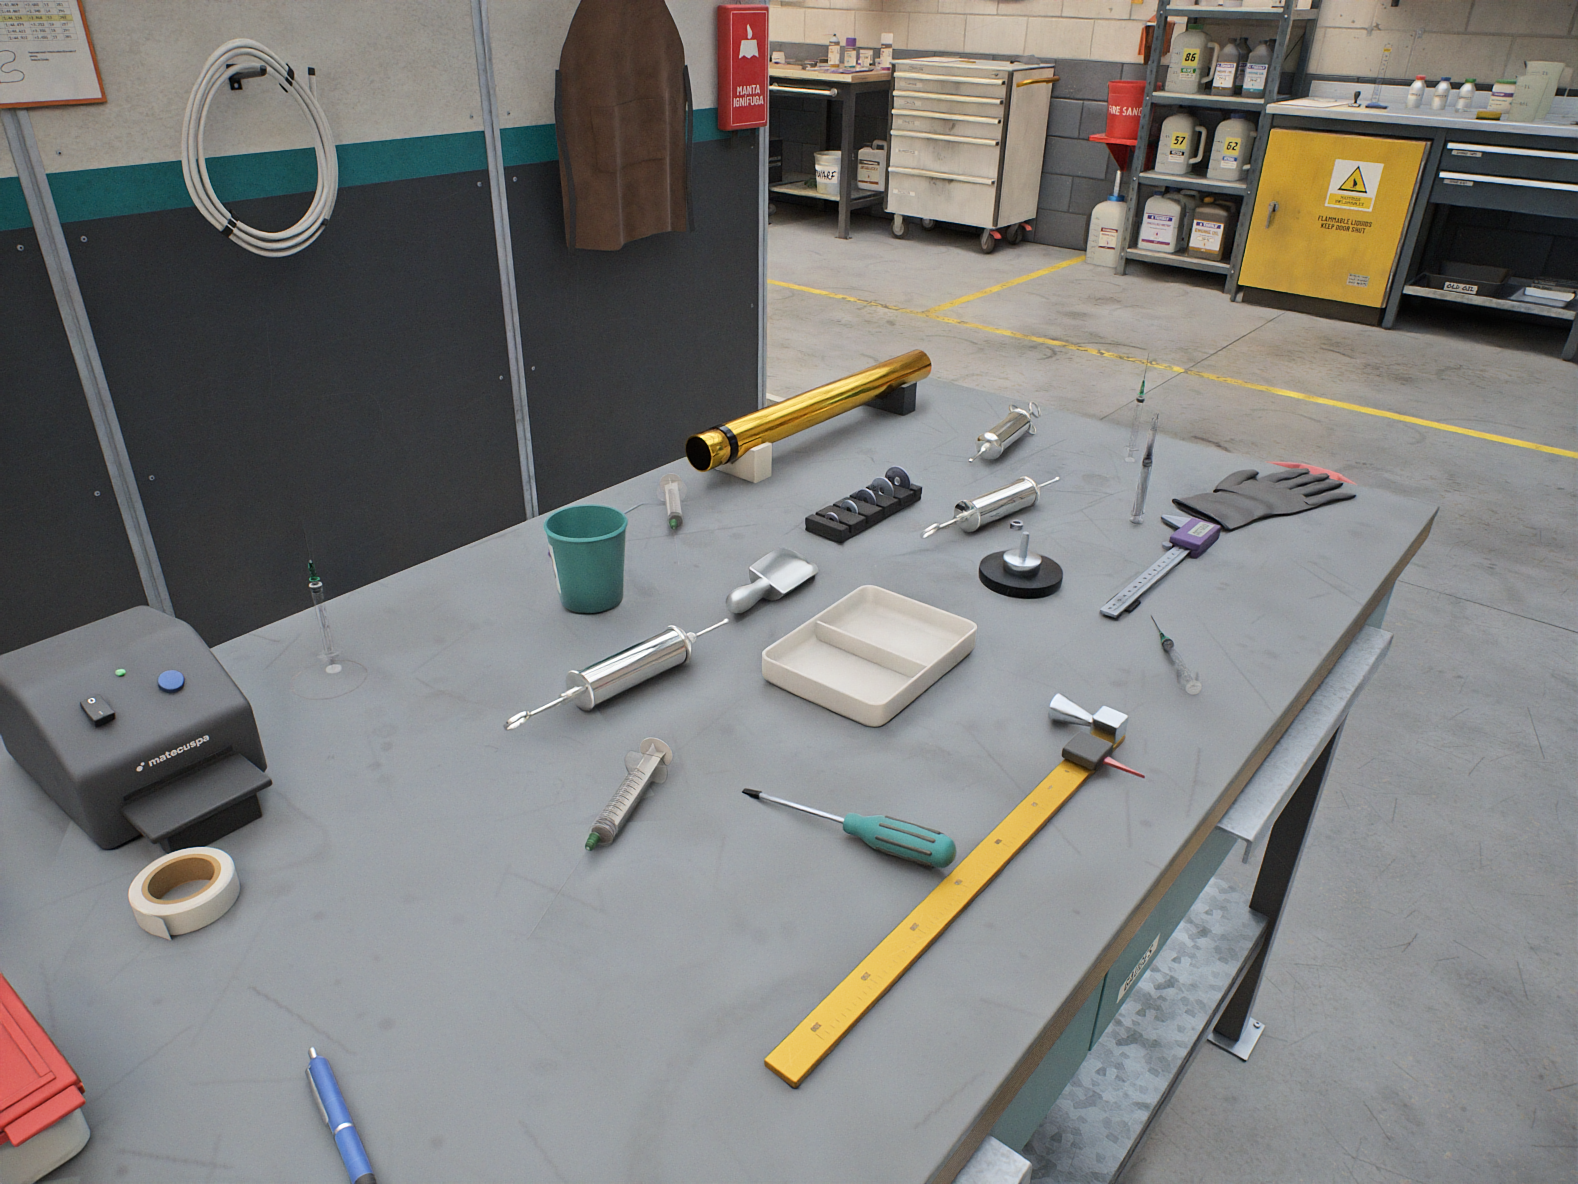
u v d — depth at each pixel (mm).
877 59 6558
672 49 2685
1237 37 5560
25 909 678
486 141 2473
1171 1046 1330
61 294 1928
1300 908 1881
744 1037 605
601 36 2509
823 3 6970
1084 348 4749
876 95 6970
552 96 2570
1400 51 5151
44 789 760
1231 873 1952
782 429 1298
